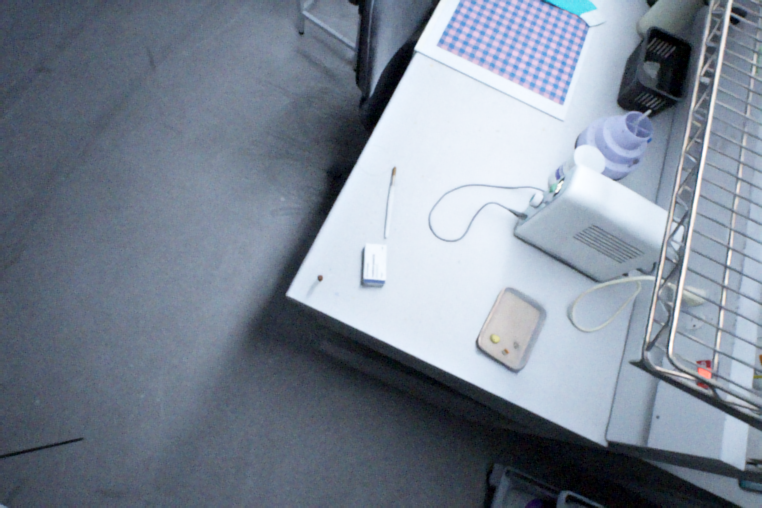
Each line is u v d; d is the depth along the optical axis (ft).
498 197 2.804
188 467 4.431
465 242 2.663
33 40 5.691
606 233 2.242
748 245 2.028
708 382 1.092
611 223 2.158
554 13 3.400
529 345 2.485
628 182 3.011
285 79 6.119
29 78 5.512
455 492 4.754
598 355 2.564
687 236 1.228
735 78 2.675
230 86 5.941
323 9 6.634
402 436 4.852
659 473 3.322
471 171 2.835
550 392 2.446
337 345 5.058
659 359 2.272
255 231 5.341
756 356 2.549
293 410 4.760
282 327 5.024
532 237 2.619
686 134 1.469
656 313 2.454
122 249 5.019
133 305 4.844
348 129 6.021
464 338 2.467
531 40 3.268
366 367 4.503
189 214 5.277
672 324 1.130
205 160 5.536
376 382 4.994
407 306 2.474
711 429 1.769
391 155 2.777
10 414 4.334
